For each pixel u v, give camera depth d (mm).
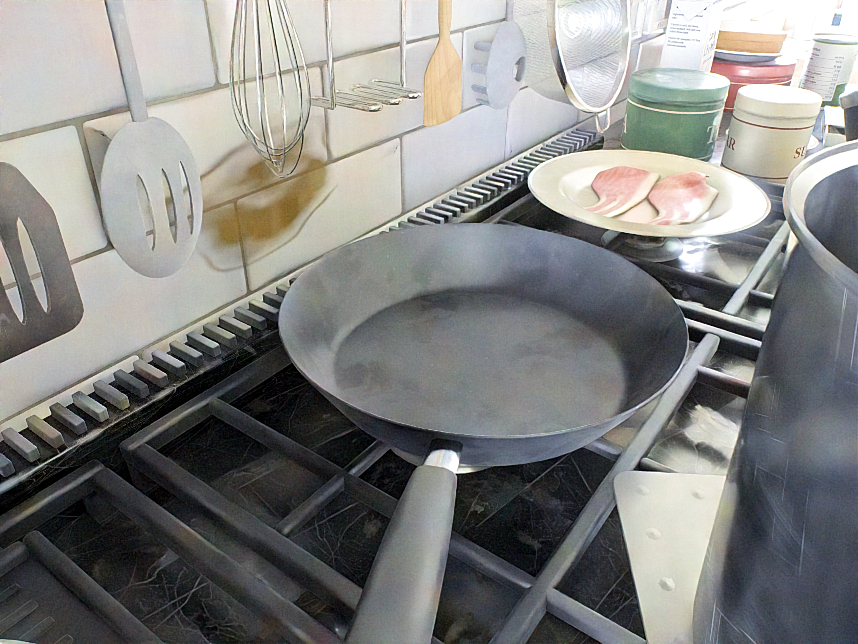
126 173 371
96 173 409
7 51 348
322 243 594
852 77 1466
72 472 384
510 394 440
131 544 388
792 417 196
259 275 544
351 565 377
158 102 428
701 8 931
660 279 661
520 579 326
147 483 415
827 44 1100
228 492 422
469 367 465
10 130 362
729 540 244
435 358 474
